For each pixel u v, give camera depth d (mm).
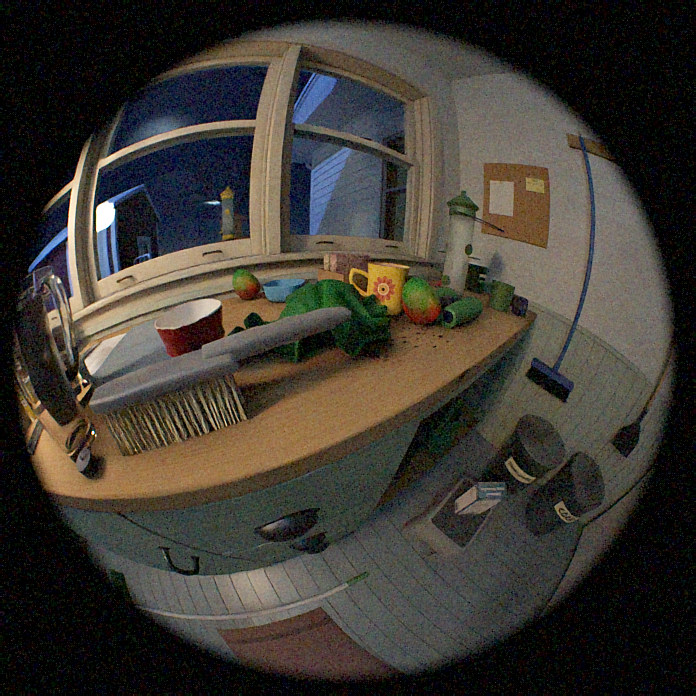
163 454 106
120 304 315
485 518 449
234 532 154
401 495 775
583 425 425
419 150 614
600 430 319
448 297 391
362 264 495
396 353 268
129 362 204
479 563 376
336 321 188
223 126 259
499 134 366
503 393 886
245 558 248
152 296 378
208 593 217
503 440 895
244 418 155
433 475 857
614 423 242
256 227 522
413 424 271
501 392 898
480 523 437
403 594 336
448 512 513
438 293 419
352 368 234
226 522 134
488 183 603
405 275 357
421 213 787
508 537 435
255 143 355
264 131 339
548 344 614
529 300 658
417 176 685
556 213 378
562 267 462
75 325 203
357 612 276
